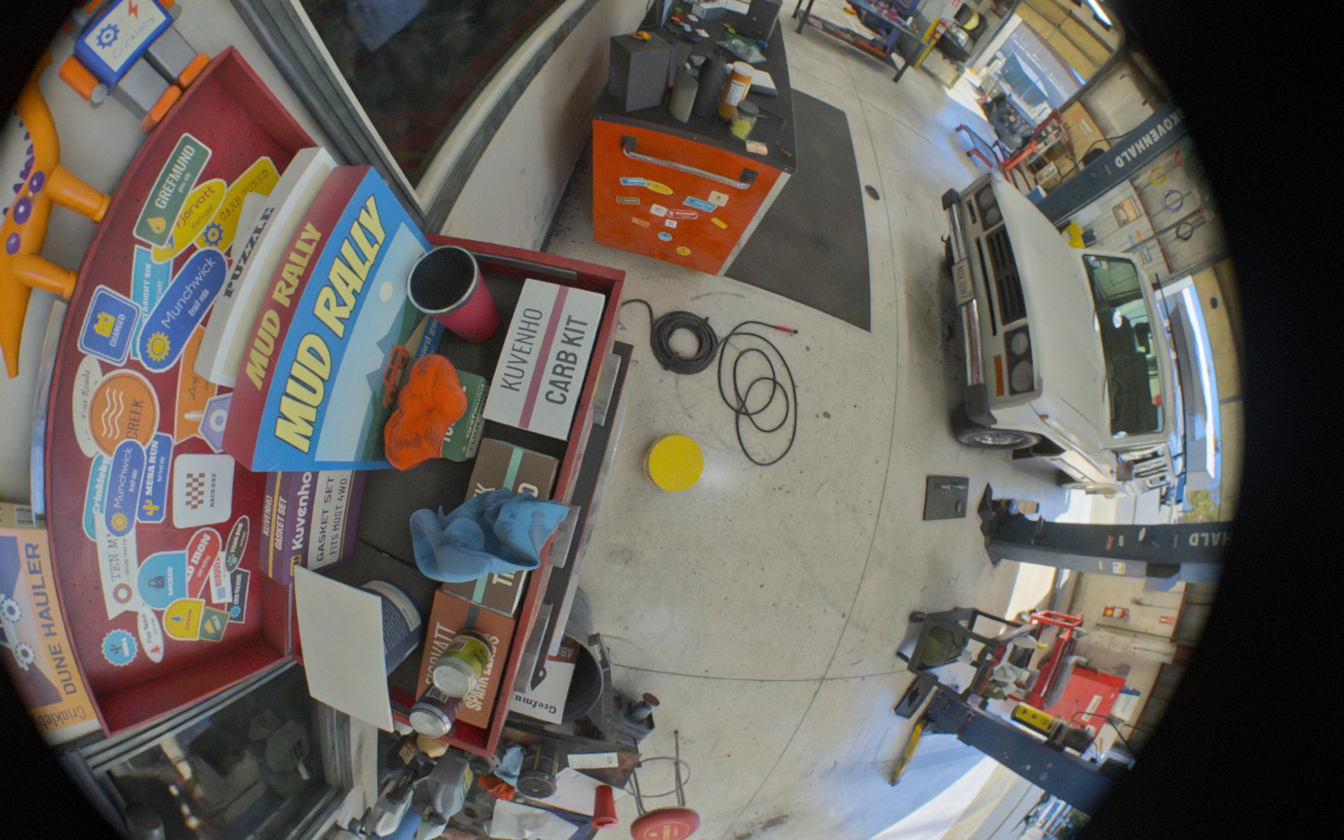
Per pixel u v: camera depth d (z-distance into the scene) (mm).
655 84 933
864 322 2040
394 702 465
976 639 1050
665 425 1932
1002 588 1669
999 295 1239
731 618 1751
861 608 1733
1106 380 790
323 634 374
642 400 1953
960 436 1770
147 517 226
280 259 300
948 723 1215
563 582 874
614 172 1342
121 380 185
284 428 300
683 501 1866
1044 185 2461
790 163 1010
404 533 571
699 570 1803
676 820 914
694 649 1721
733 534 1834
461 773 733
